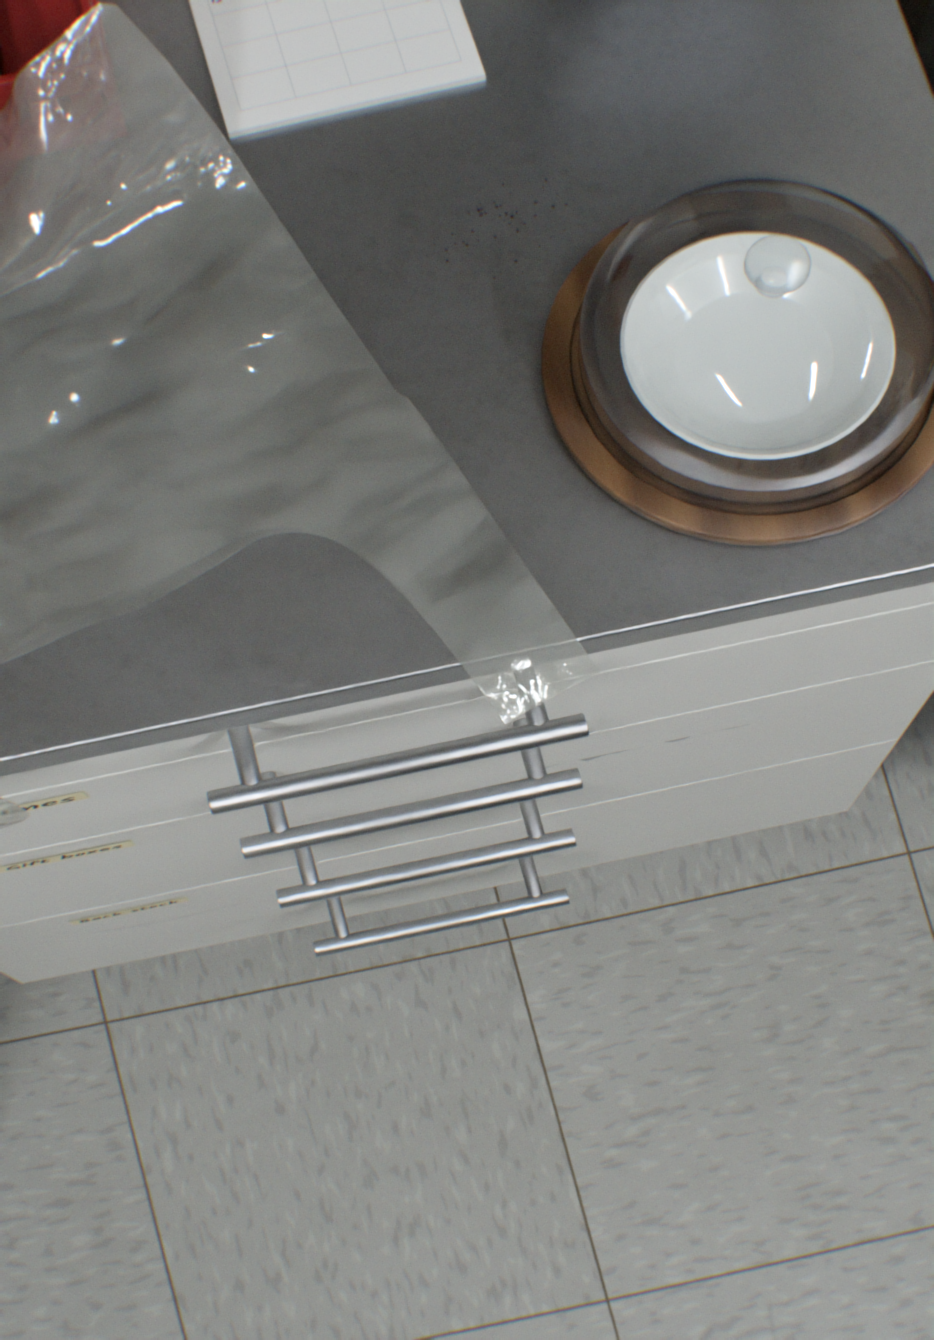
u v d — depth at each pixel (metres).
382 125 1.124
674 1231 1.873
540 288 1.103
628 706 1.310
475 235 1.110
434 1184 1.883
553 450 1.083
